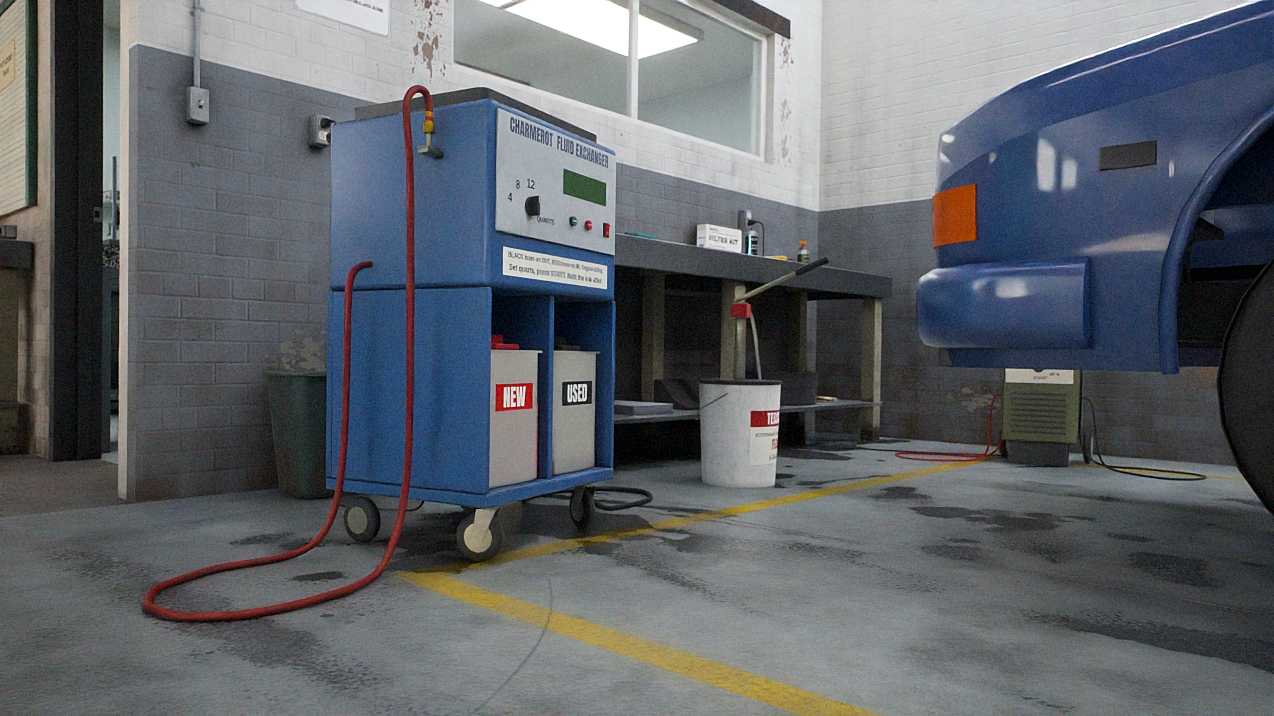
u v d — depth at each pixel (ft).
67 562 6.143
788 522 7.967
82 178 11.569
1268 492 4.645
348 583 5.679
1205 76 4.754
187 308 8.800
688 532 7.453
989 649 4.576
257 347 9.322
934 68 15.917
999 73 15.129
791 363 16.540
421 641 4.567
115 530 7.227
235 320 9.148
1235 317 4.860
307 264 9.712
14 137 12.559
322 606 5.165
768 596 5.511
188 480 8.839
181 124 8.723
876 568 6.285
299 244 9.640
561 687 3.966
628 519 7.997
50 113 11.496
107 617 4.910
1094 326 5.237
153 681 3.980
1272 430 4.612
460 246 6.153
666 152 14.118
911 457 13.308
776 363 16.563
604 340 7.589
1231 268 9.499
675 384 12.913
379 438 6.537
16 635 4.591
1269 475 4.632
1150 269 4.982
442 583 5.706
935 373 15.899
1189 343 8.544
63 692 3.845
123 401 8.714
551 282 6.714
